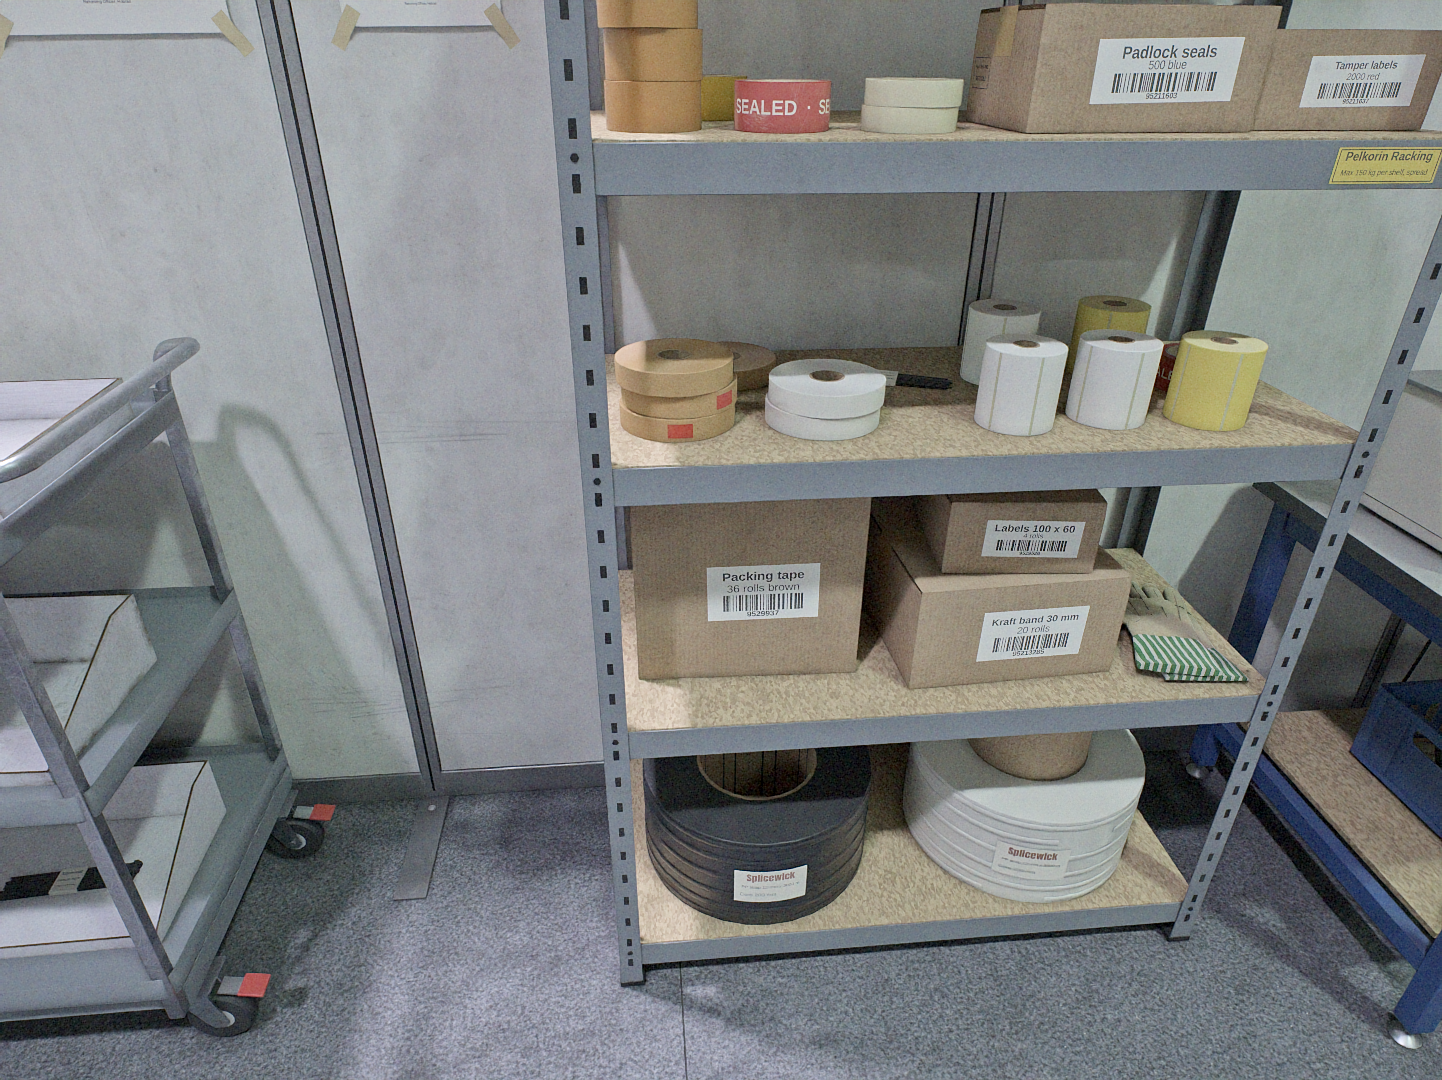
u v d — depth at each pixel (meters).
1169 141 0.931
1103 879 1.565
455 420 1.492
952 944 1.583
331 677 1.718
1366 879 1.503
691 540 1.234
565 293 1.408
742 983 1.515
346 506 1.549
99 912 1.391
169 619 1.481
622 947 1.461
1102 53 0.929
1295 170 0.957
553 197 1.339
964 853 1.547
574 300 0.949
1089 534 1.260
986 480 1.105
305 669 1.703
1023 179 0.935
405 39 1.223
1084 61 0.931
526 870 1.720
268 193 1.300
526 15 1.223
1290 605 1.853
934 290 1.461
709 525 1.224
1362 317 1.555
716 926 1.496
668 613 1.290
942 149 0.913
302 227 1.326
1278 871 1.727
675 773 1.541
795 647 1.333
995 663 1.327
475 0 1.204
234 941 1.581
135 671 1.327
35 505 1.032
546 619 1.699
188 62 1.213
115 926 1.369
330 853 1.753
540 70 1.256
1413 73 0.984
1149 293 1.498
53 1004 1.270
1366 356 1.592
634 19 0.893
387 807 1.860
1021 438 1.133
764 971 1.535
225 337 1.393
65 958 1.326
